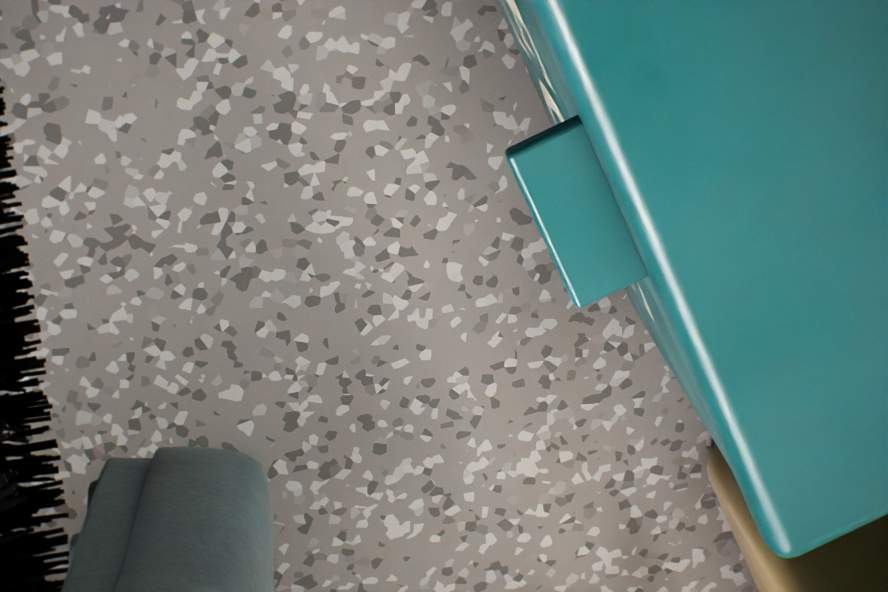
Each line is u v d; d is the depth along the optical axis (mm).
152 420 422
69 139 390
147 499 141
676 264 335
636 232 333
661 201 329
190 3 383
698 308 340
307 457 434
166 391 420
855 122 330
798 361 349
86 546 136
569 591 465
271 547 150
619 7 312
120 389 417
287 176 403
